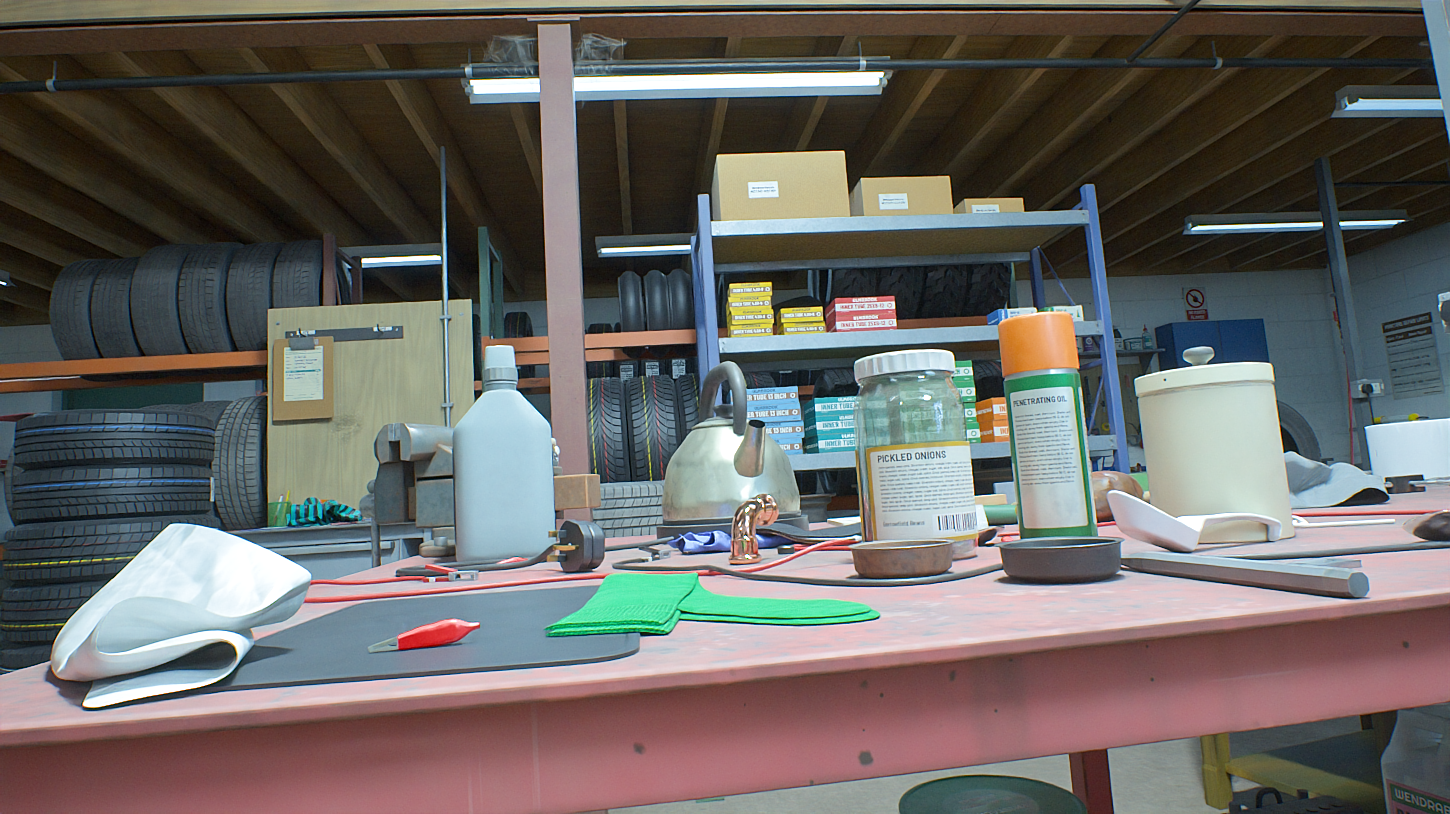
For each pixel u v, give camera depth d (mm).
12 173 3734
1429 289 5942
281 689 316
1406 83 3799
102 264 3524
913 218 3047
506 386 997
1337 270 4251
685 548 909
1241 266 6766
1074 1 2704
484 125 3812
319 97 3285
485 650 366
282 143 3834
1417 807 1383
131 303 3374
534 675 316
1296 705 376
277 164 3813
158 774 309
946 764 351
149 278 3396
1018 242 3441
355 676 323
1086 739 361
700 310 3421
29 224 4382
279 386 3222
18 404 5806
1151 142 4444
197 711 288
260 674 339
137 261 3515
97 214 4348
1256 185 4783
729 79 3027
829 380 3729
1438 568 425
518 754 328
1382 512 791
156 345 3431
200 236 4639
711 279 2948
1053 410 712
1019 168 4246
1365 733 2408
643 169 4464
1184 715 368
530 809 326
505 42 2875
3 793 300
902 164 4634
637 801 332
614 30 2652
